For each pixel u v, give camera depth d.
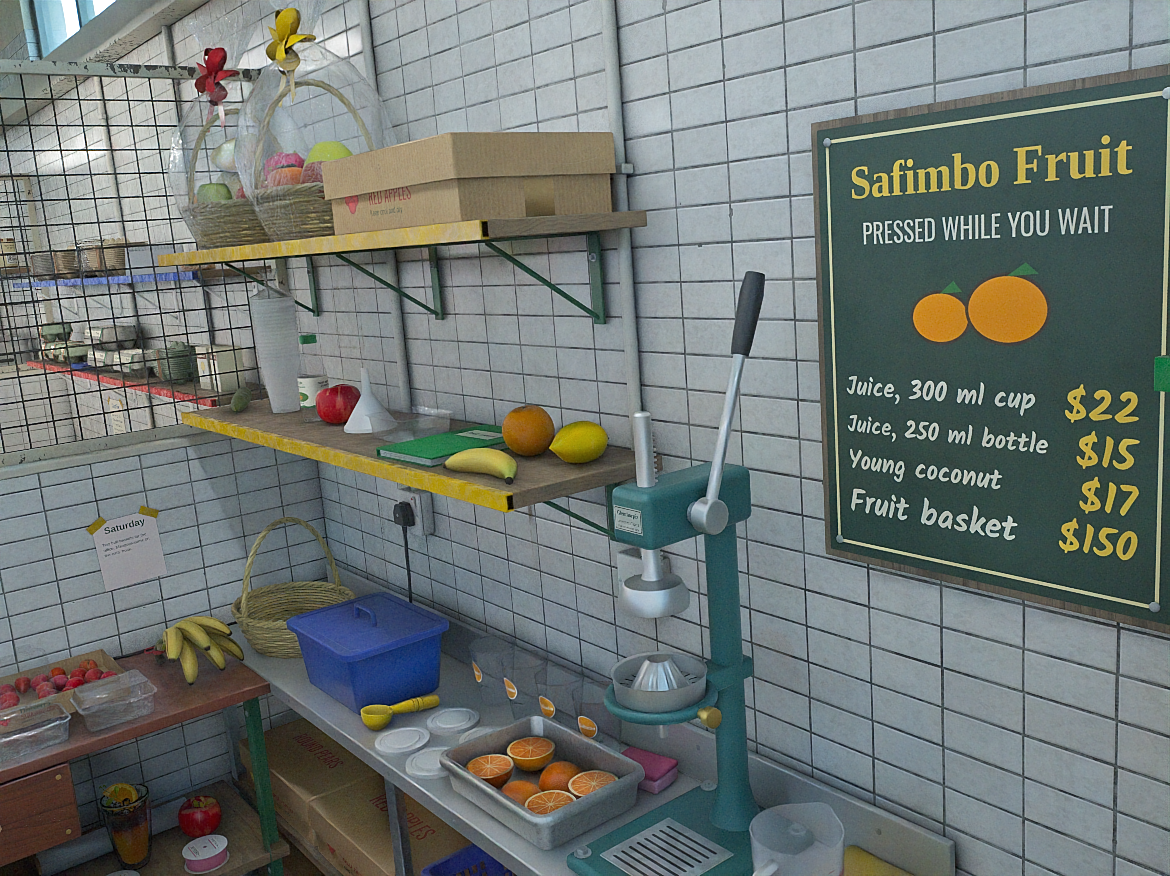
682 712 1.253
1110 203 0.967
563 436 1.451
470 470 1.459
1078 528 1.046
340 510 2.474
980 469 1.120
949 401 1.135
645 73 1.428
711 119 1.350
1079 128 0.977
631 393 1.538
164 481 2.311
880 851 1.317
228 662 2.183
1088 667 1.079
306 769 2.228
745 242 1.341
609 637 1.722
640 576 1.296
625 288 1.508
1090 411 1.016
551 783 1.552
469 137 1.300
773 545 1.396
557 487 1.373
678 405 1.494
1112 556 1.024
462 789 1.565
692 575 1.534
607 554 1.687
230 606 2.432
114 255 3.069
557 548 1.795
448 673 2.040
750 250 1.337
